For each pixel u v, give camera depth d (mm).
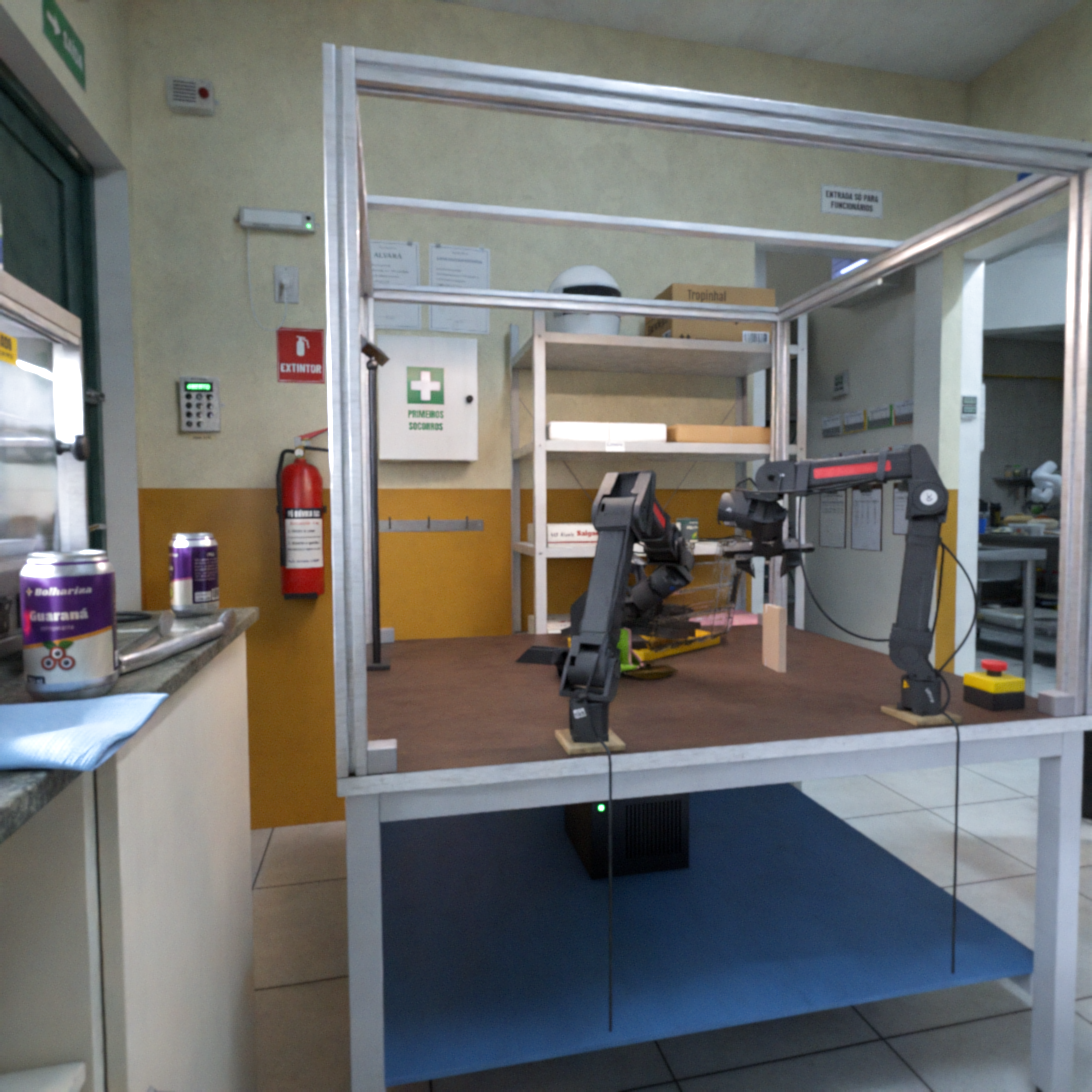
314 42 2297
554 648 1634
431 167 2398
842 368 3661
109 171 2137
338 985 1588
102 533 2144
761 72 2654
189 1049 776
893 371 3297
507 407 2493
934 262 2913
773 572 2171
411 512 2434
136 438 2191
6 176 1691
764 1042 1411
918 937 1371
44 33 1621
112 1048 592
